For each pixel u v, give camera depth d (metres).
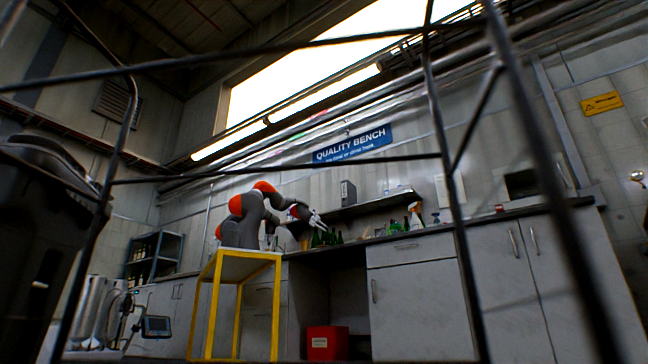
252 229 2.055
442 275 1.885
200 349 2.852
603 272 1.472
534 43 2.722
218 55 0.646
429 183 2.844
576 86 2.414
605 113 2.244
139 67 0.671
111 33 5.631
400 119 3.270
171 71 6.509
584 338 1.431
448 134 2.900
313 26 4.894
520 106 0.487
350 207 2.973
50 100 4.592
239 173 1.096
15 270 1.389
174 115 6.305
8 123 4.113
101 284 2.492
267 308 2.569
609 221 2.028
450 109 2.976
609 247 1.490
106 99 5.215
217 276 1.726
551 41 2.520
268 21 5.692
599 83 2.330
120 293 2.582
